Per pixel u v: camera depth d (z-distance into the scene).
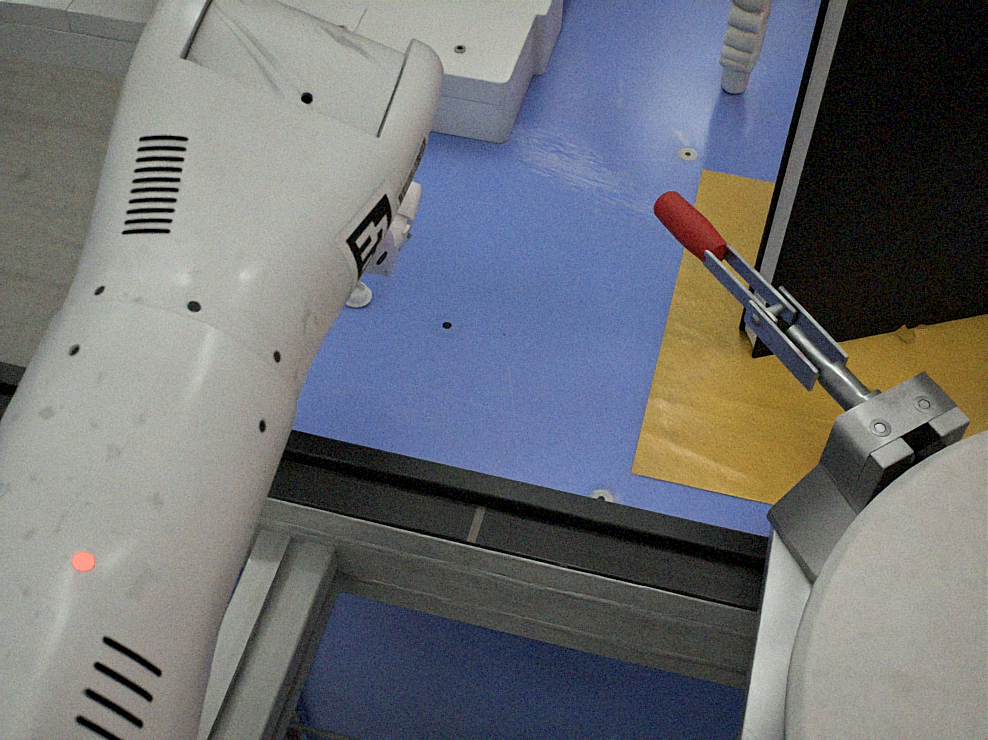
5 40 1.021
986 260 0.818
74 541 0.314
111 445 0.329
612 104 1.004
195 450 0.340
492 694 1.002
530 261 0.897
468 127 0.967
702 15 1.079
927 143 0.714
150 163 0.376
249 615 0.678
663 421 0.810
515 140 0.976
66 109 2.241
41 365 0.351
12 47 1.026
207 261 0.366
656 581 0.649
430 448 0.796
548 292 0.879
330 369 0.835
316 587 0.689
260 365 0.363
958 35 0.652
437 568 0.693
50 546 0.312
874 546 0.509
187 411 0.342
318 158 0.390
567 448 0.798
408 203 0.722
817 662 0.477
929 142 0.713
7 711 0.283
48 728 0.285
